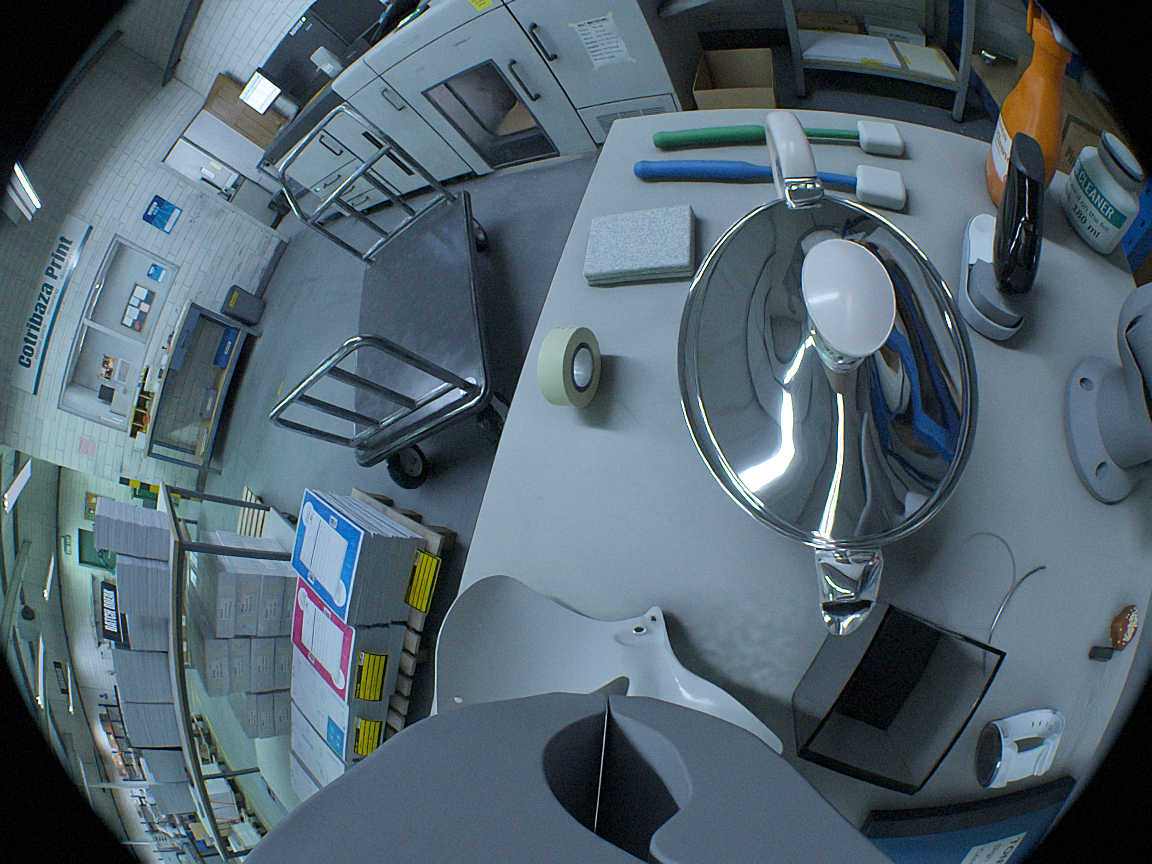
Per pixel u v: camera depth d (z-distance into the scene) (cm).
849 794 14.2
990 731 9.9
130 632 70.5
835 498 11.5
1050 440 13.9
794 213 14.9
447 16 90.8
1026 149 9.4
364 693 104.0
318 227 138.2
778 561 21.4
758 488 13.2
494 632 21.7
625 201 33.4
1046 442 14.1
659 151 33.5
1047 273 14.9
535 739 5.3
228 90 185.5
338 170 198.1
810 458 12.3
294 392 91.2
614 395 29.0
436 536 127.4
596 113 134.8
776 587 21.1
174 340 227.3
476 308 125.3
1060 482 13.0
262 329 312.9
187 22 84.2
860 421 11.6
